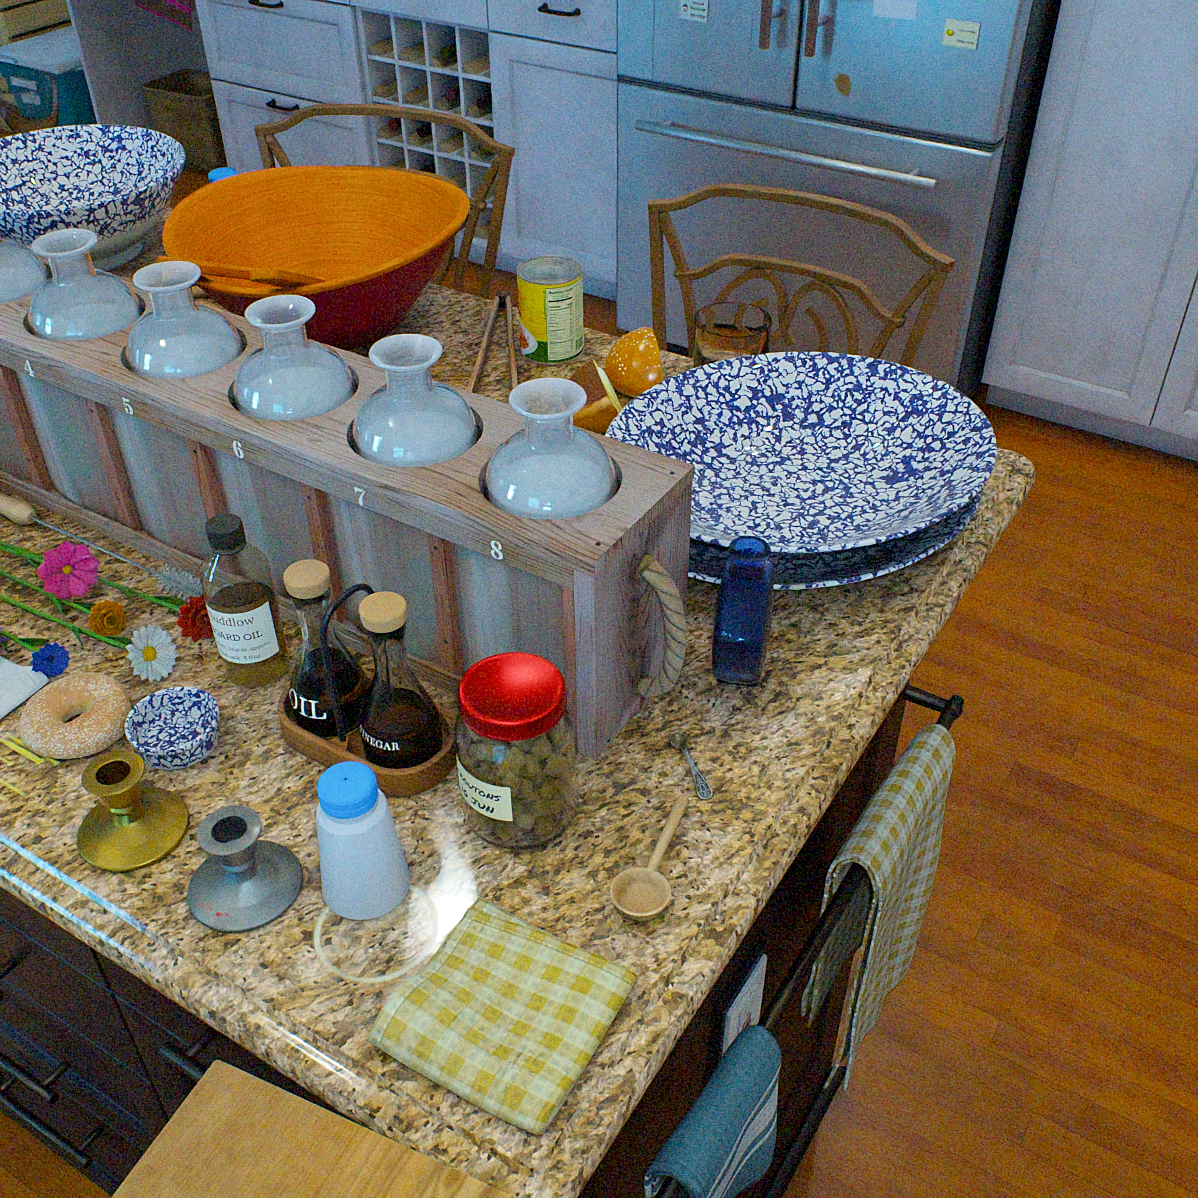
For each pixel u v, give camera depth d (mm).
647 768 973
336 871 840
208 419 1010
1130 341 2804
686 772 970
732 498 1224
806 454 1284
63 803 949
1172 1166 1657
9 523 1231
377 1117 767
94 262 1667
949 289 2759
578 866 900
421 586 1001
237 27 3724
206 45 3823
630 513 899
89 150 1773
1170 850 2065
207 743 977
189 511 1126
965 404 1246
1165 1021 1822
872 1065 1772
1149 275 2705
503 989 810
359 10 3468
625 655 959
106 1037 1129
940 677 2391
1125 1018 1826
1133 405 2874
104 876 896
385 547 988
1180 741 2257
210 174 1652
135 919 868
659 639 1008
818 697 1033
